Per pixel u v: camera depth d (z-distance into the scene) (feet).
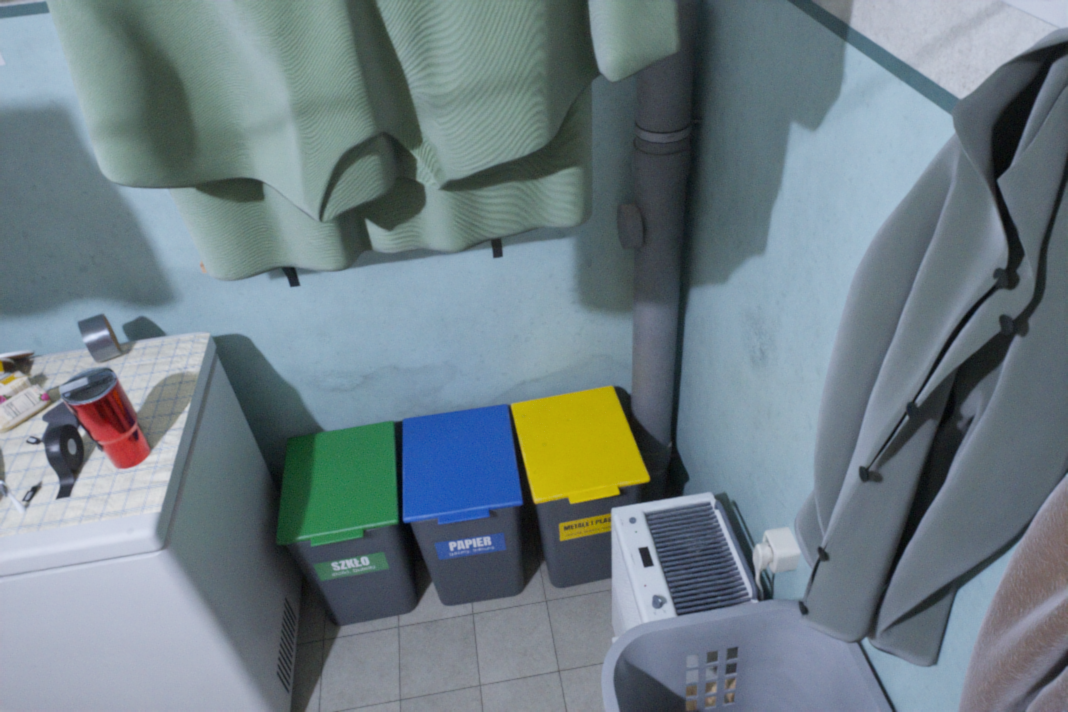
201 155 2.403
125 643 4.790
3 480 4.541
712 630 4.041
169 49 2.227
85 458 4.632
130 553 4.248
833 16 3.254
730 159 4.708
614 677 3.825
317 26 2.153
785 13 3.690
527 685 6.230
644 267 5.702
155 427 4.796
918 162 2.820
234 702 5.423
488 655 6.451
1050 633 1.935
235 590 5.273
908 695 3.504
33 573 4.278
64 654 4.768
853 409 2.775
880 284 2.437
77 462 4.550
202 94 2.337
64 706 5.135
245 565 5.546
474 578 6.562
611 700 3.721
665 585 5.032
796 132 3.766
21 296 5.545
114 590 4.448
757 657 4.217
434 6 2.232
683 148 5.093
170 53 2.233
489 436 6.446
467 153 2.496
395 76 2.376
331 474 6.248
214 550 5.008
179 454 4.685
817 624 3.133
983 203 2.094
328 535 5.799
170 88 2.261
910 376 2.386
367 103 2.286
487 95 2.354
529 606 6.773
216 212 2.596
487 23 2.223
